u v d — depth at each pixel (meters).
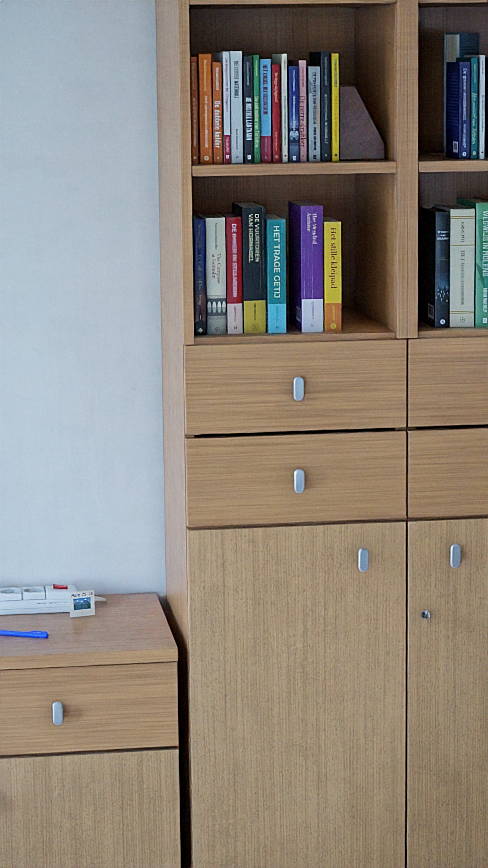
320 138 3.907
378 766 4.061
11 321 4.249
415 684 4.043
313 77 3.871
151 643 3.994
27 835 3.989
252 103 3.860
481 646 4.048
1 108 4.175
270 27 4.198
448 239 3.962
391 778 4.069
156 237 4.260
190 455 3.907
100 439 4.315
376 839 4.087
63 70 4.179
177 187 3.881
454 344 3.939
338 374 3.919
